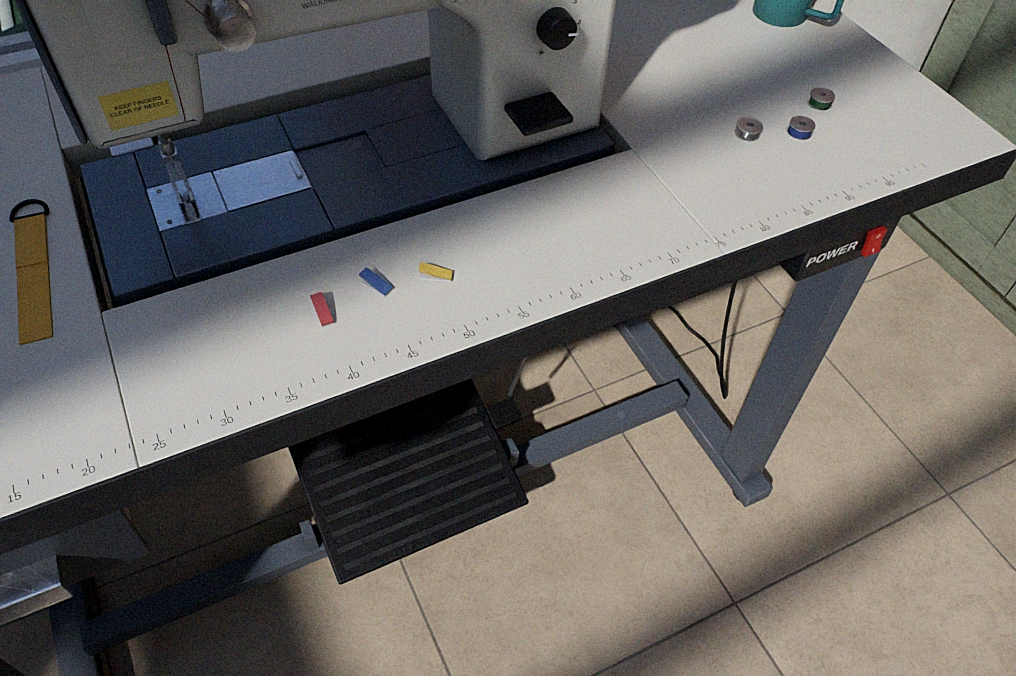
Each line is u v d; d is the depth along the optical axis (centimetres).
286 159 80.0
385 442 130.7
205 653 125.5
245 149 80.8
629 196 78.2
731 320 168.4
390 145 81.7
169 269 70.9
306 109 84.8
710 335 165.9
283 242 73.2
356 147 81.9
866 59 93.1
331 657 125.6
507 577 134.0
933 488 146.0
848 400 157.1
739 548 138.1
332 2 63.0
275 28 62.4
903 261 179.9
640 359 159.2
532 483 144.6
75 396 62.9
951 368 162.3
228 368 64.9
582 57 75.7
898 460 149.3
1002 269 161.6
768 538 139.4
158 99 62.6
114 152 79.7
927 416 155.3
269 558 127.1
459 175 79.2
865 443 151.3
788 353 116.1
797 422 153.7
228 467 63.7
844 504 143.6
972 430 153.6
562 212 76.6
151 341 66.3
